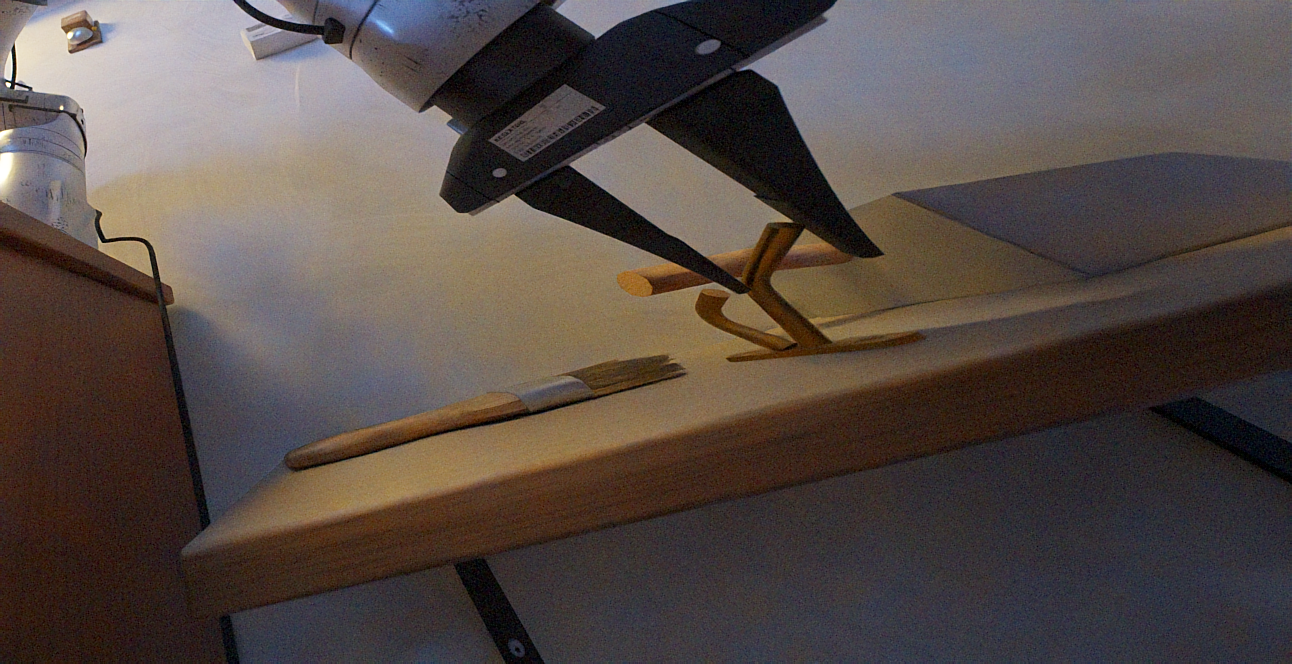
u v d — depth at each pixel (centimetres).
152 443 24.1
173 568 20.2
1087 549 17.2
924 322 14.9
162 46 81.3
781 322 15.3
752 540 19.8
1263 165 15.9
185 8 92.7
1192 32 29.7
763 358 16.0
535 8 13.4
